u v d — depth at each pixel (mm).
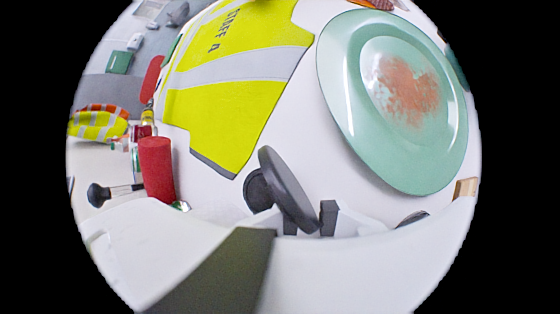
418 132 57
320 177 106
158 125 319
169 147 193
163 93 271
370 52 66
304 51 98
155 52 941
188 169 209
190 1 637
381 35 53
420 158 52
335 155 99
